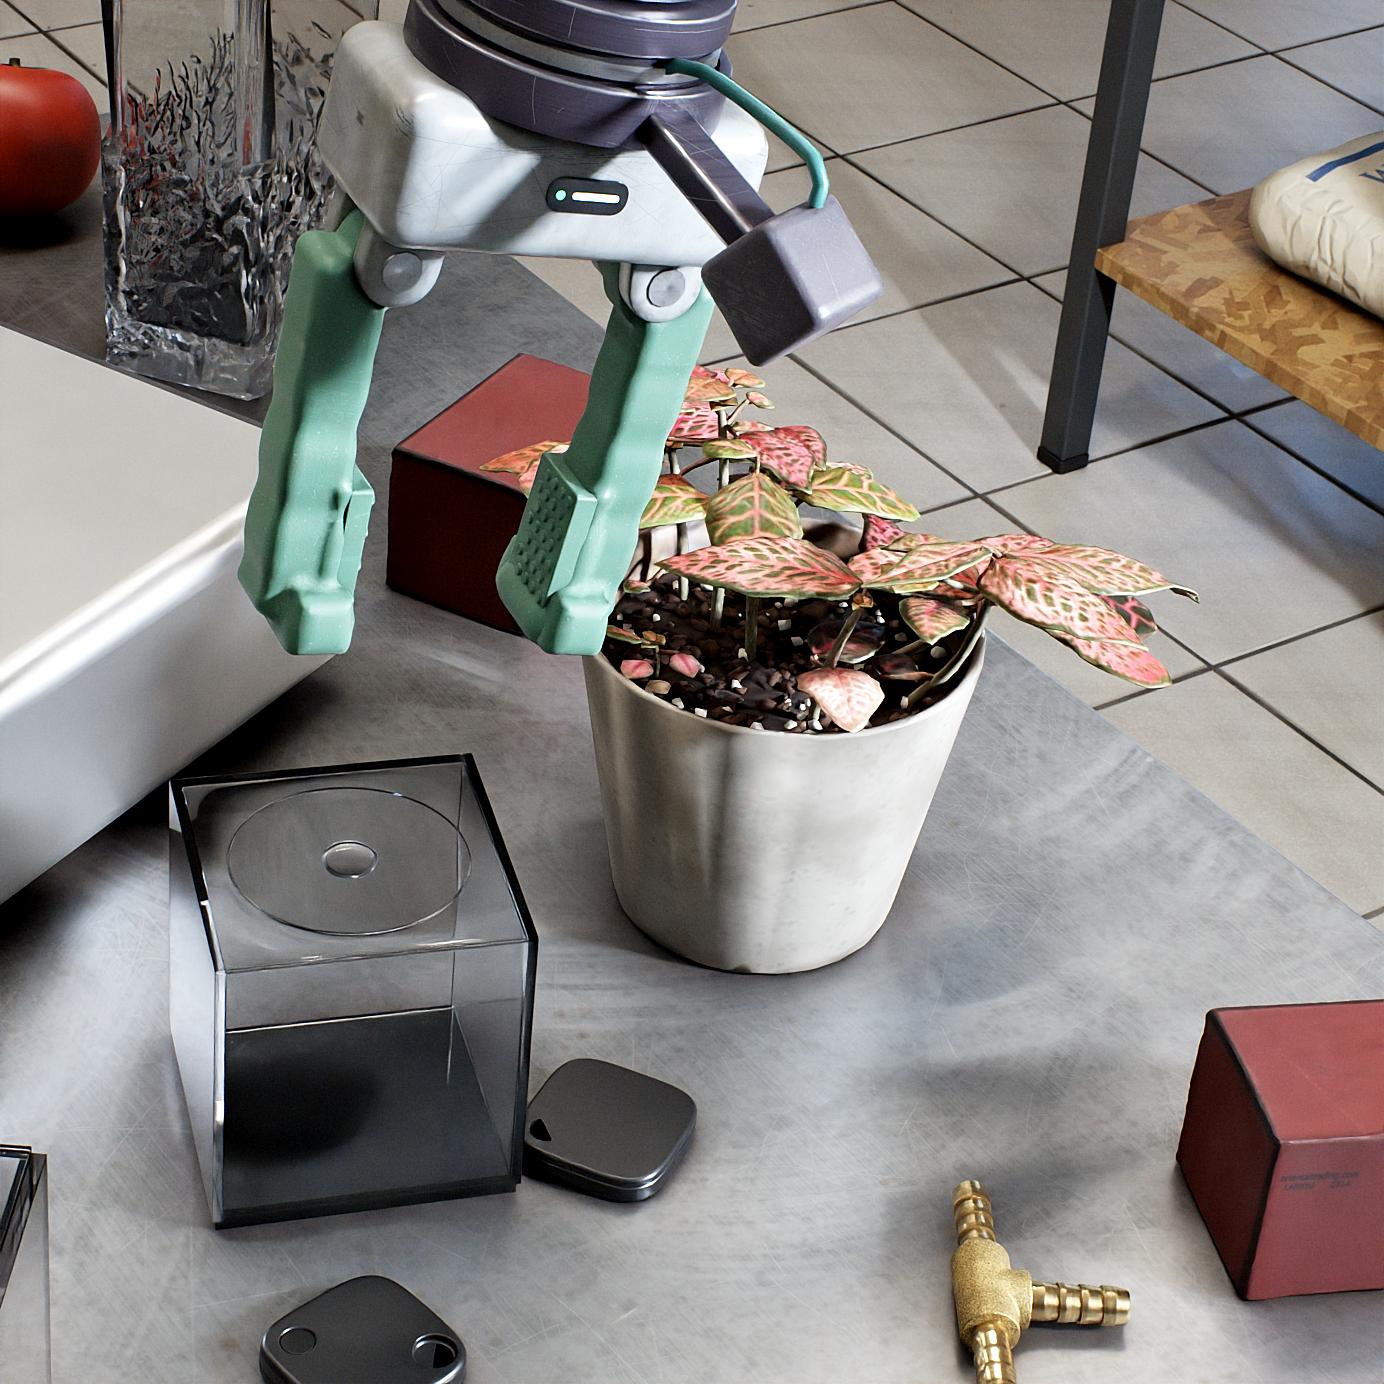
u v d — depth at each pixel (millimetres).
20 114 1215
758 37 3726
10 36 3569
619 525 788
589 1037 895
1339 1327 829
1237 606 2824
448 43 698
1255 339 2747
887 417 3044
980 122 3591
